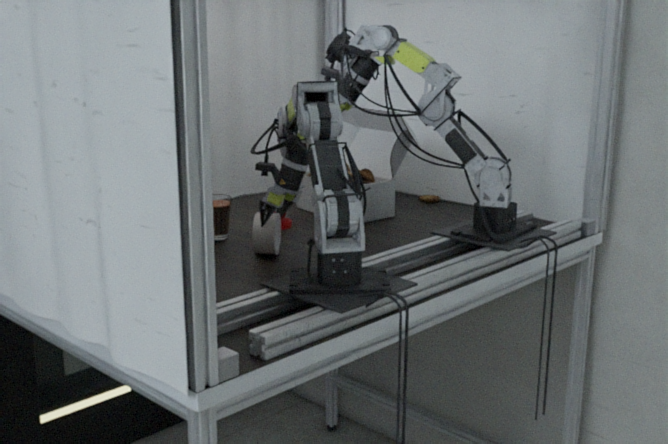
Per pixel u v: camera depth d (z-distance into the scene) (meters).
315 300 1.364
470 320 2.440
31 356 2.308
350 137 2.311
